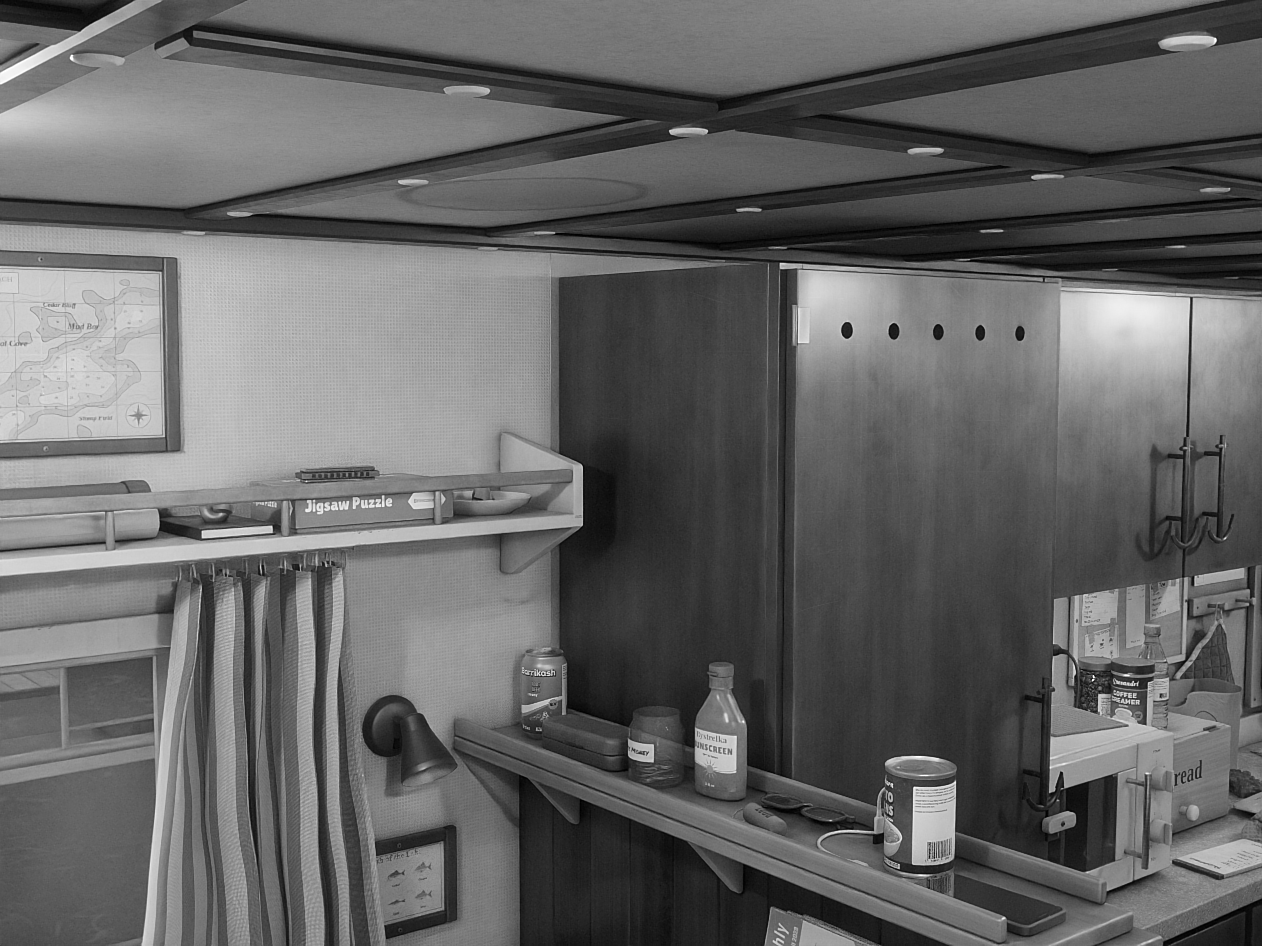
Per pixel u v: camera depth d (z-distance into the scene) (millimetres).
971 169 1382
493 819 2180
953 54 858
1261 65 887
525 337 2164
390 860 2070
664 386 2010
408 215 1860
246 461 1908
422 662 2089
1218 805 2919
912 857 1543
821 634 1880
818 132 1087
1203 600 3319
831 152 1277
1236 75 919
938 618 2020
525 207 1758
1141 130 1145
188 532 1737
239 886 1811
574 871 2100
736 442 1901
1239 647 3458
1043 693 2116
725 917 1846
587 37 817
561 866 2125
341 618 1859
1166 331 2586
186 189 1568
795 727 1861
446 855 2118
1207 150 1192
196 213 1743
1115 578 2535
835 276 1857
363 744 2039
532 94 931
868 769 1951
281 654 1869
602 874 2047
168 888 1766
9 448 1712
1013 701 2135
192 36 781
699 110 1002
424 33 807
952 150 1180
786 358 1839
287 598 1853
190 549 1677
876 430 1921
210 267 1863
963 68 851
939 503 2007
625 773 1934
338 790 1864
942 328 1991
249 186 1540
